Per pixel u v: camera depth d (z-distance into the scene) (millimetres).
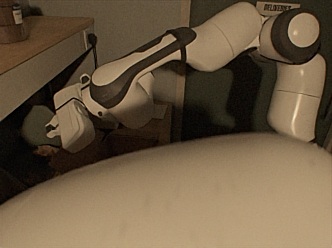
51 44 808
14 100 640
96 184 81
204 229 55
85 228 68
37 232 76
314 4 1239
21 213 90
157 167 76
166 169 73
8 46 710
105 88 504
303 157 64
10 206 102
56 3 1206
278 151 66
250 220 53
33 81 723
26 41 766
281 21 529
